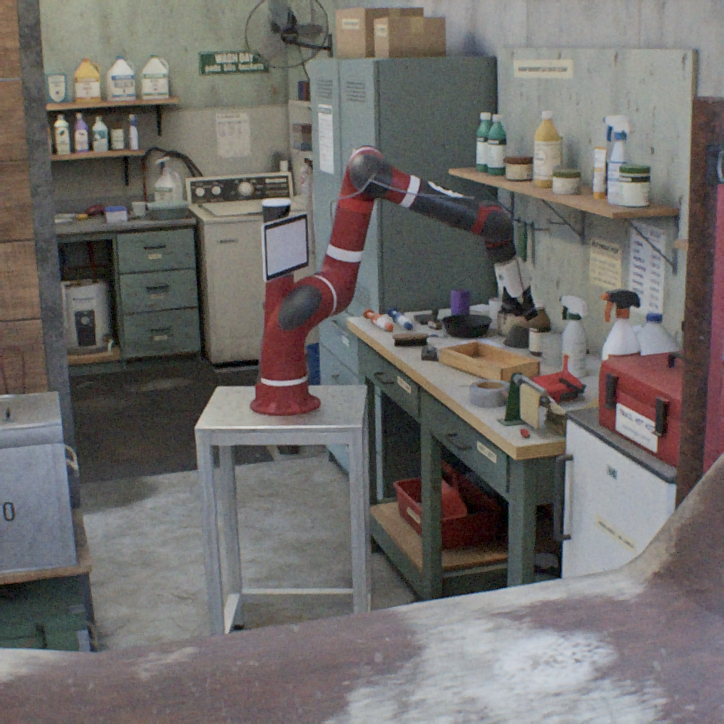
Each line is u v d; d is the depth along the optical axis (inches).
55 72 276.92
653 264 131.10
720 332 82.99
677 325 127.55
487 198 173.17
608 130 127.52
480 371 137.60
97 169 285.55
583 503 109.86
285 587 165.39
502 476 121.09
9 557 117.94
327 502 196.05
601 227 142.15
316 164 198.76
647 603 64.20
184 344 280.12
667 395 95.57
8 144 123.63
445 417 136.16
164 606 160.22
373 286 173.86
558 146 142.01
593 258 145.01
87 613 139.69
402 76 164.77
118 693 56.36
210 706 56.91
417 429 179.41
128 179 288.23
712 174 81.04
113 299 285.85
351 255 135.60
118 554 177.22
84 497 200.33
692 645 63.34
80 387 265.09
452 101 167.83
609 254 140.89
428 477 145.33
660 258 129.48
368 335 160.26
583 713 60.39
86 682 56.41
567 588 65.40
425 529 148.54
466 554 155.93
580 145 145.01
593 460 107.00
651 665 62.36
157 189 282.20
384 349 153.76
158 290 275.00
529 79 157.00
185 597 162.64
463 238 173.68
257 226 271.65
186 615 157.55
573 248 150.08
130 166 287.71
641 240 133.11
